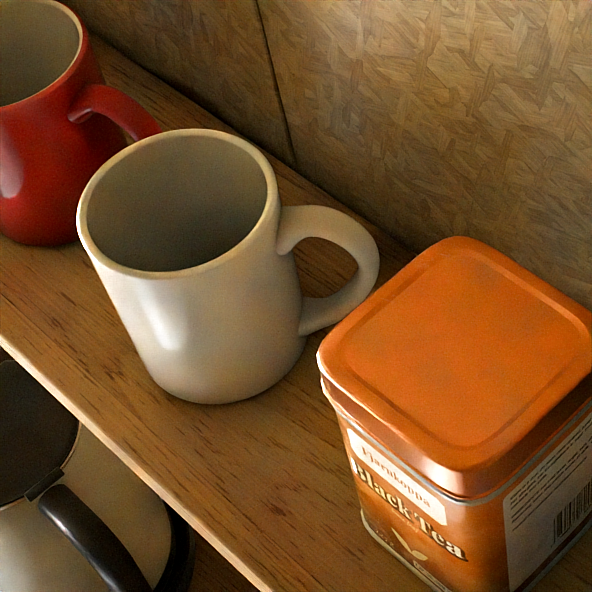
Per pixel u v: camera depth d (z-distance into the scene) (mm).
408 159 545
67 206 596
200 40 624
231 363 525
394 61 501
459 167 517
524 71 441
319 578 497
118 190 525
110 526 910
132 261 549
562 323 419
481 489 398
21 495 832
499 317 423
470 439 395
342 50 526
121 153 518
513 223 514
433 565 470
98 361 573
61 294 600
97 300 596
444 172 529
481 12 437
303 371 559
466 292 431
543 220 496
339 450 532
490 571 448
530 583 482
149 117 562
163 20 641
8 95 627
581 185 461
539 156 469
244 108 638
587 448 448
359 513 512
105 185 516
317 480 524
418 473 408
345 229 501
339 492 519
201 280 479
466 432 397
